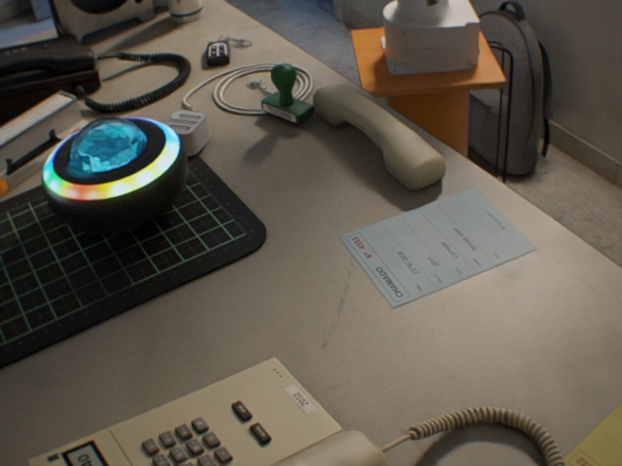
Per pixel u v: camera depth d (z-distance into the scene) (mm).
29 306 667
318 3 2915
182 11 1099
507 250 674
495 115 1874
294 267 683
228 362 604
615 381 551
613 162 1873
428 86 1125
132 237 730
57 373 608
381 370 585
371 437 538
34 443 553
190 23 1109
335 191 763
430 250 683
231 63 995
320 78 942
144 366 608
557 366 569
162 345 624
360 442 479
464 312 623
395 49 1161
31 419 572
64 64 943
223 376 593
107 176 688
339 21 2762
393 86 1133
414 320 621
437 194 745
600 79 1803
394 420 547
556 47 1891
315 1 2933
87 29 1085
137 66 1017
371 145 819
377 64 1190
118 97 955
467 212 719
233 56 1010
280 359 602
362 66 1189
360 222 723
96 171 694
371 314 631
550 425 528
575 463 500
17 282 694
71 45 1029
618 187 1895
